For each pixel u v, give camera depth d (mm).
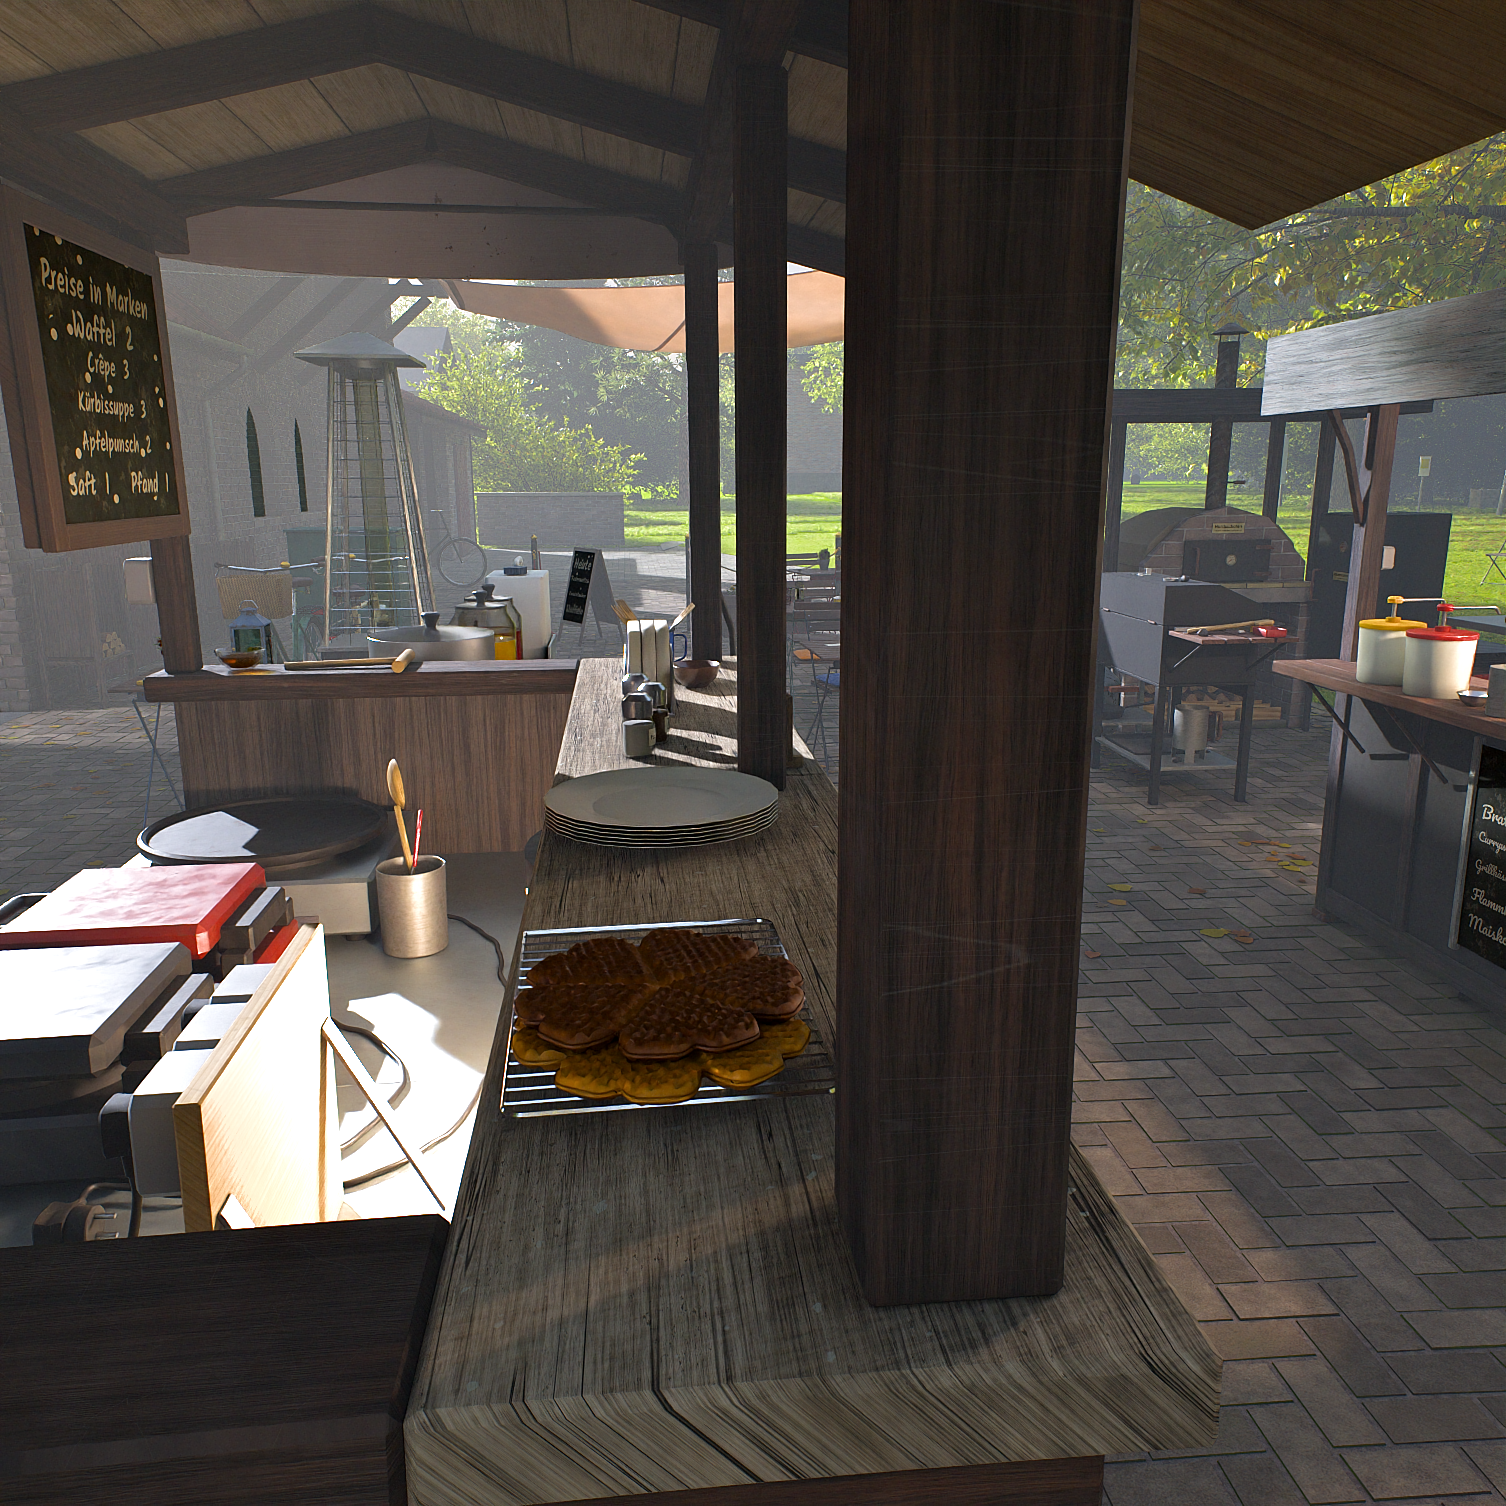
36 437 1579
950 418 435
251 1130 934
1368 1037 3557
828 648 6272
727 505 45430
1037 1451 489
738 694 1340
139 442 1897
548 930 889
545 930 889
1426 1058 3437
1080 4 410
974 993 485
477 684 2176
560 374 45916
